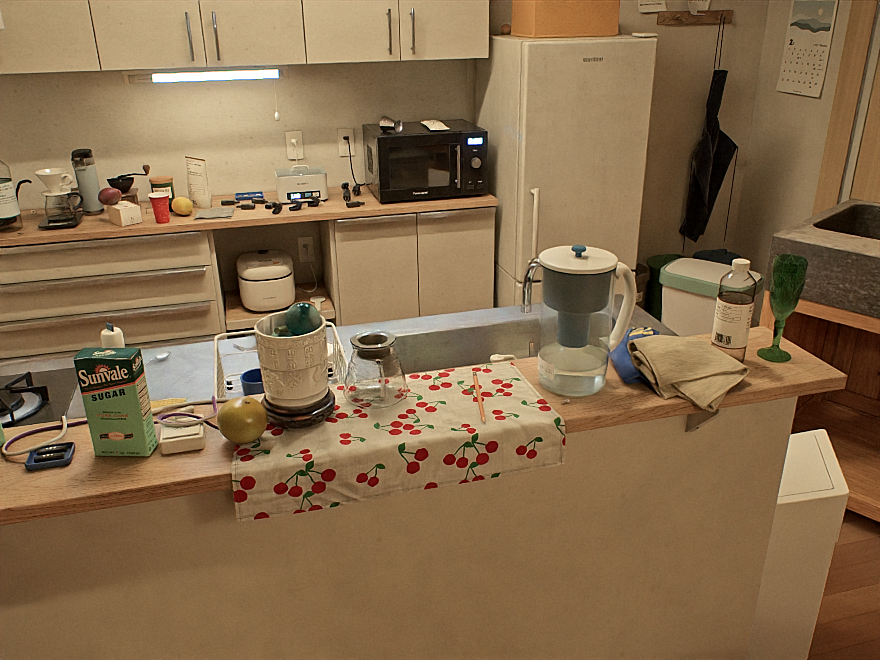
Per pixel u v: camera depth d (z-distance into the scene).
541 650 1.650
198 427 1.237
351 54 2.967
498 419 1.299
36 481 1.150
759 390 1.391
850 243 2.357
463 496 1.431
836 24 3.305
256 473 1.172
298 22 2.872
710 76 3.761
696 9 3.595
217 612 1.383
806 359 1.501
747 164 3.989
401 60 3.026
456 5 3.001
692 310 3.185
